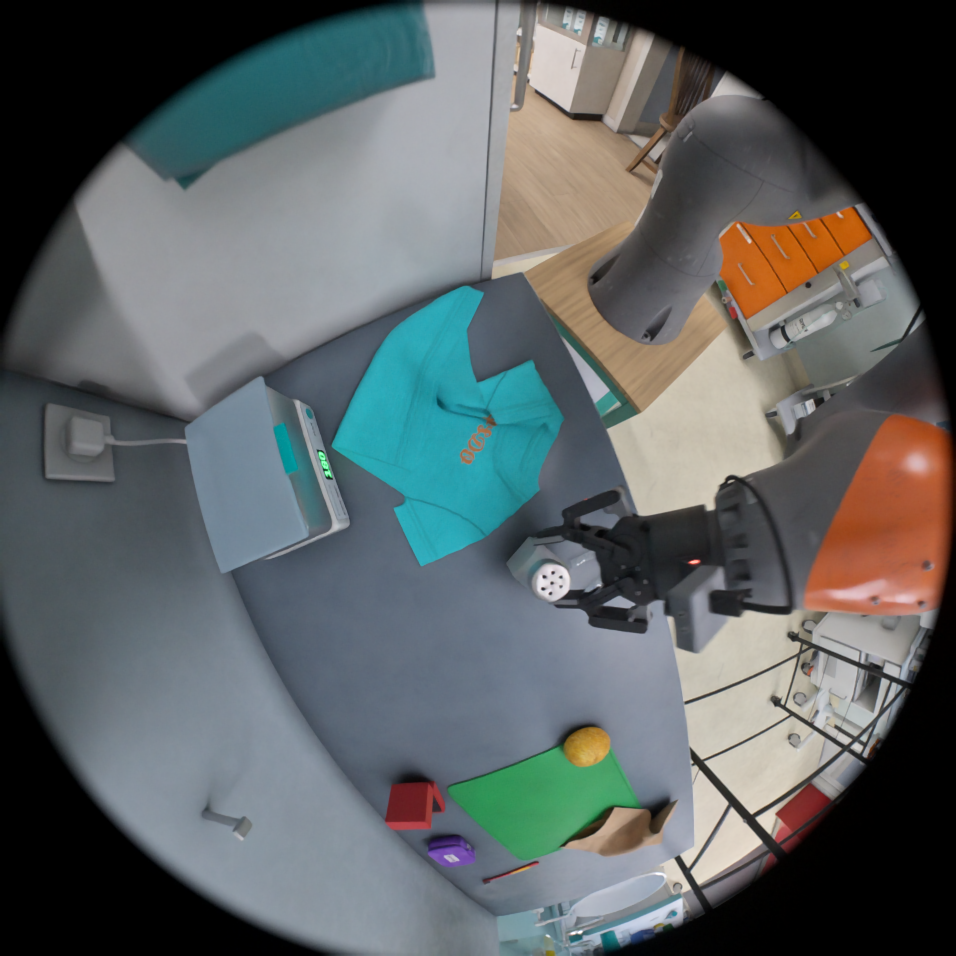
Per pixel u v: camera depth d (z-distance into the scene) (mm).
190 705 196
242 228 158
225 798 160
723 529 154
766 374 1154
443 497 357
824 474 103
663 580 185
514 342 366
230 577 350
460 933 216
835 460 99
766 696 1084
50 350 109
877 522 69
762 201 160
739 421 1145
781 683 1085
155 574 230
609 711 347
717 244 272
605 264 460
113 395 213
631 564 226
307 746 316
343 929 119
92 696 104
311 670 352
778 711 1076
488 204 241
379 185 180
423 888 268
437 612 355
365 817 310
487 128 149
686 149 168
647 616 225
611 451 361
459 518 356
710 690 1095
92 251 84
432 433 360
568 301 515
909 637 427
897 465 63
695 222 242
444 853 307
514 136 1222
